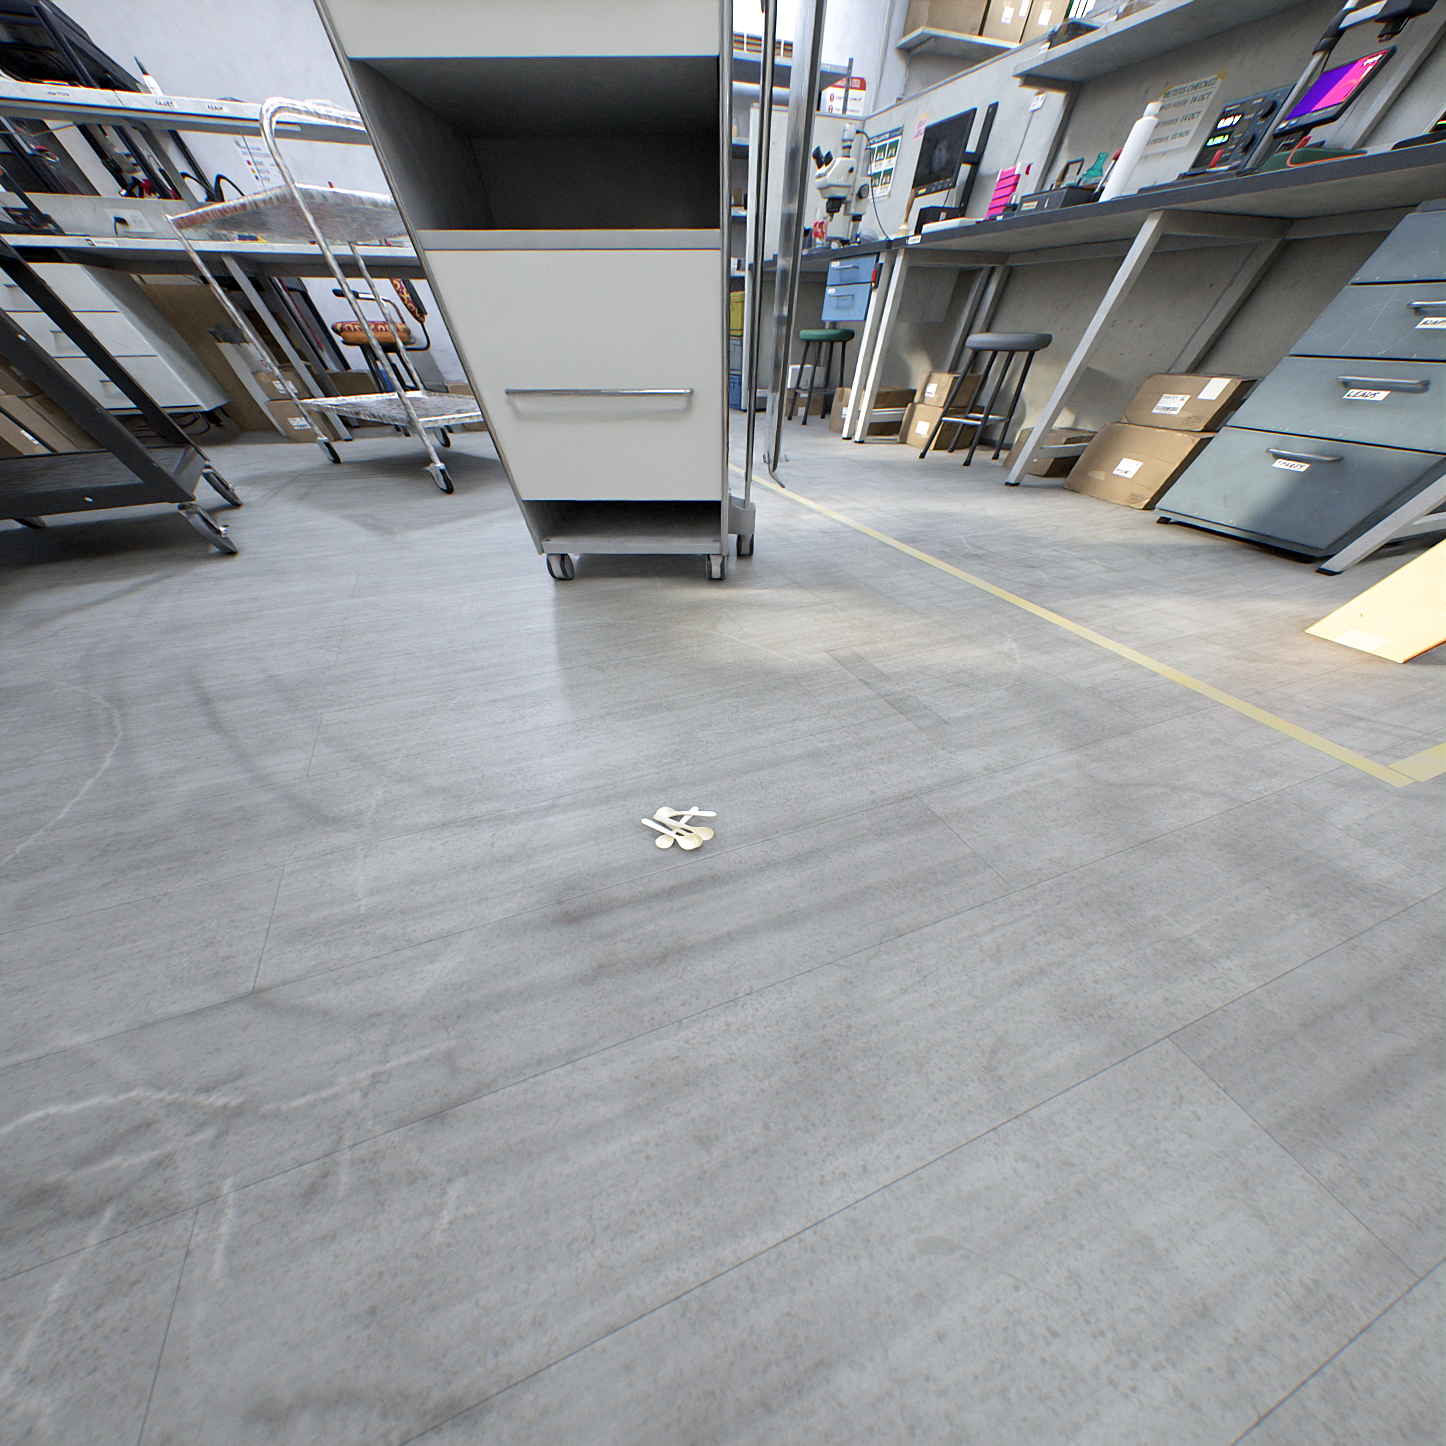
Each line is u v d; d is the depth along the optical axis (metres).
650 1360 0.270
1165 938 0.453
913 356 2.400
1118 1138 0.343
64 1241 0.305
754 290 0.712
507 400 0.743
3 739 0.672
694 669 0.804
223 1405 0.259
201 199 2.609
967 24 2.820
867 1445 0.249
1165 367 1.580
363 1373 0.267
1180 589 1.040
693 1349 0.273
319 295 3.034
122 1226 0.310
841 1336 0.276
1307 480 1.067
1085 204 1.208
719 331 0.665
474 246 0.592
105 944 0.451
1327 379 0.989
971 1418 0.255
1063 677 0.785
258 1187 0.324
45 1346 0.274
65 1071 0.374
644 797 0.588
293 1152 0.338
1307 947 0.447
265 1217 0.313
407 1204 0.318
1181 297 1.484
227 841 0.540
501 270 0.611
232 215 1.189
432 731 0.684
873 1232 0.308
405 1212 0.315
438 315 3.283
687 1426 0.254
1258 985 0.421
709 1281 0.292
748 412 0.859
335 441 2.336
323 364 2.583
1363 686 0.764
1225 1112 0.354
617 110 0.607
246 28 2.264
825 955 0.442
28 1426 0.254
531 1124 0.349
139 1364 0.269
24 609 0.976
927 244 1.610
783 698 0.742
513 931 0.460
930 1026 0.397
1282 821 0.559
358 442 2.316
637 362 0.697
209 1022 0.400
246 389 2.422
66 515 1.449
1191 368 1.500
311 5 2.268
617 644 0.867
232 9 2.217
